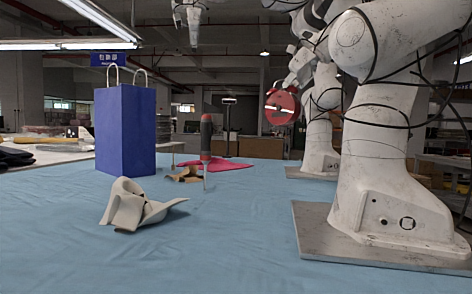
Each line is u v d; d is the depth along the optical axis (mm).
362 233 411
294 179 953
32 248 356
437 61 7942
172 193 686
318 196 716
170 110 15980
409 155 5345
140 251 363
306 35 734
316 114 1067
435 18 337
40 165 1067
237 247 389
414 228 389
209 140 669
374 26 339
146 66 12271
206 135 662
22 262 320
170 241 399
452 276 328
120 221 414
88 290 272
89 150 1655
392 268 342
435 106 7902
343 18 370
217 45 8768
